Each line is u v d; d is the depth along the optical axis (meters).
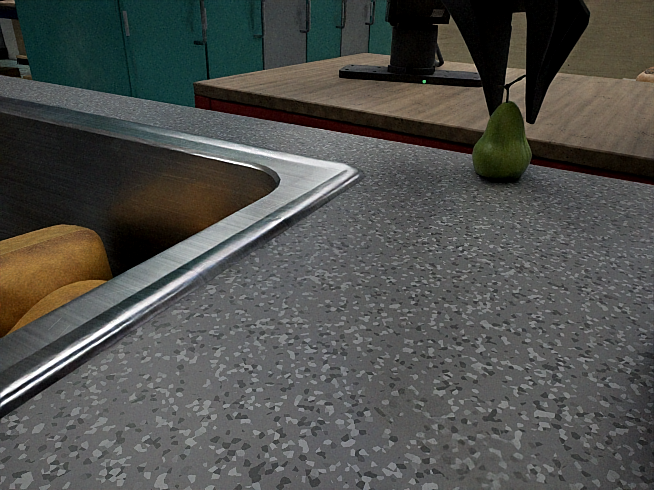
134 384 0.179
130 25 1.349
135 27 1.364
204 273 0.242
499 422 0.168
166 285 0.230
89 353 0.191
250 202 0.407
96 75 1.464
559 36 0.343
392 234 0.293
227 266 0.254
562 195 0.356
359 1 2.409
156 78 1.467
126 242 0.500
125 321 0.206
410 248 0.278
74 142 0.489
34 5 1.477
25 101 0.557
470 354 0.199
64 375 0.182
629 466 0.154
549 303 0.233
